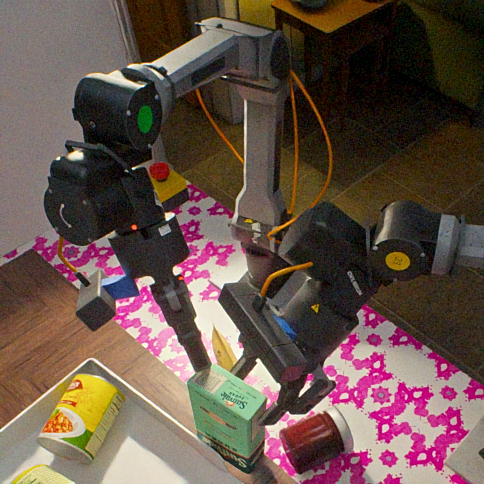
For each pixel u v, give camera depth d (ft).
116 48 3.256
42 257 3.488
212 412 2.139
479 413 2.979
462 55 8.481
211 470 2.500
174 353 3.131
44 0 2.829
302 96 9.728
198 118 9.294
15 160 3.194
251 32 2.118
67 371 3.041
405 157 8.896
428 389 3.051
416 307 7.225
